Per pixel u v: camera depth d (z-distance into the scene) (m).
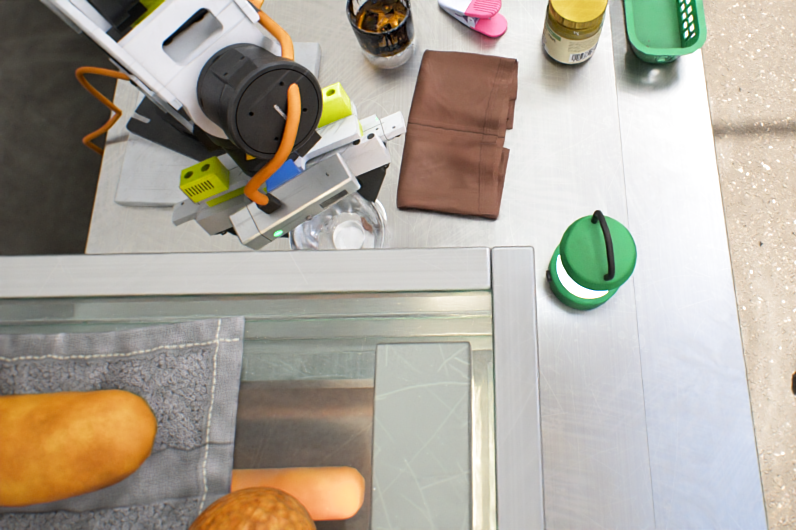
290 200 0.475
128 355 0.285
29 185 1.775
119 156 0.895
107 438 0.248
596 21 0.843
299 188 0.477
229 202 0.536
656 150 0.933
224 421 0.276
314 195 0.475
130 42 0.372
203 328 0.289
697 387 0.828
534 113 0.914
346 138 0.514
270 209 0.467
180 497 0.267
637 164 0.926
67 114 1.844
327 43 0.951
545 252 0.850
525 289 0.297
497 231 0.859
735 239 1.720
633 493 0.757
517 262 0.301
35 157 1.802
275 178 0.491
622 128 0.944
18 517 0.264
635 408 0.787
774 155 1.797
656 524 0.777
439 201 0.857
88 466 0.246
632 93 0.962
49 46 1.915
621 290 0.833
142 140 0.884
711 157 0.929
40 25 1.939
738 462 0.799
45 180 1.780
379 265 0.301
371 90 0.927
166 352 0.285
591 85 0.928
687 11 0.973
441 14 0.967
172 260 0.302
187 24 0.430
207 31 0.422
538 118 0.912
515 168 0.888
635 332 0.816
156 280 0.299
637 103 0.957
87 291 0.298
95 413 0.251
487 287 0.298
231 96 0.375
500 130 0.900
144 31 0.375
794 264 1.698
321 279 0.299
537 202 0.872
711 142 0.936
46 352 0.285
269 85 0.387
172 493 0.267
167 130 0.878
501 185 0.874
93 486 0.249
